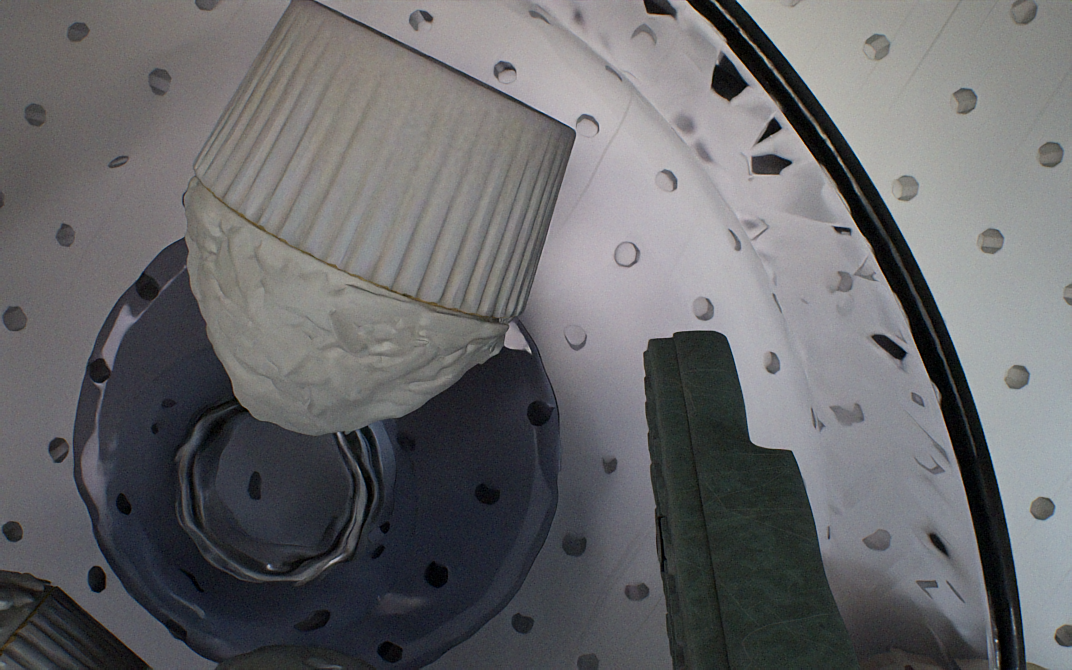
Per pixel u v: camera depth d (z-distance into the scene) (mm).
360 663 177
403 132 131
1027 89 231
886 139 235
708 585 87
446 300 140
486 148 135
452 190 135
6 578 183
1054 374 239
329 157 132
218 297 145
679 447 104
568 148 151
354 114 131
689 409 109
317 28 135
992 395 241
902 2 230
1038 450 242
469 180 136
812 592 85
